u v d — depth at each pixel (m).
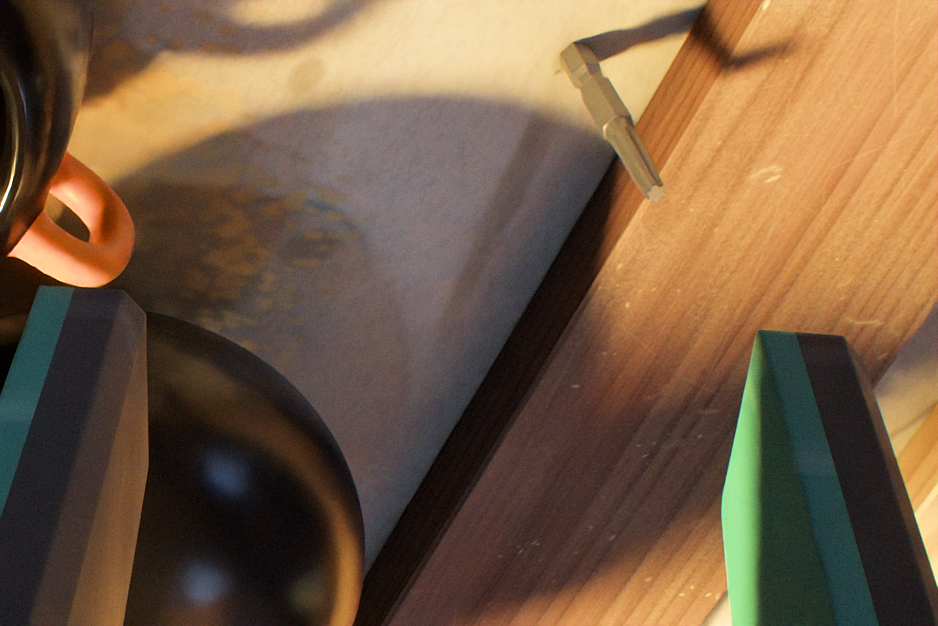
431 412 0.500
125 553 0.171
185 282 0.460
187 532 0.394
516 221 0.461
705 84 0.421
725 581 0.533
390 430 0.502
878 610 0.135
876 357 0.482
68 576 0.142
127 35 0.411
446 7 0.417
